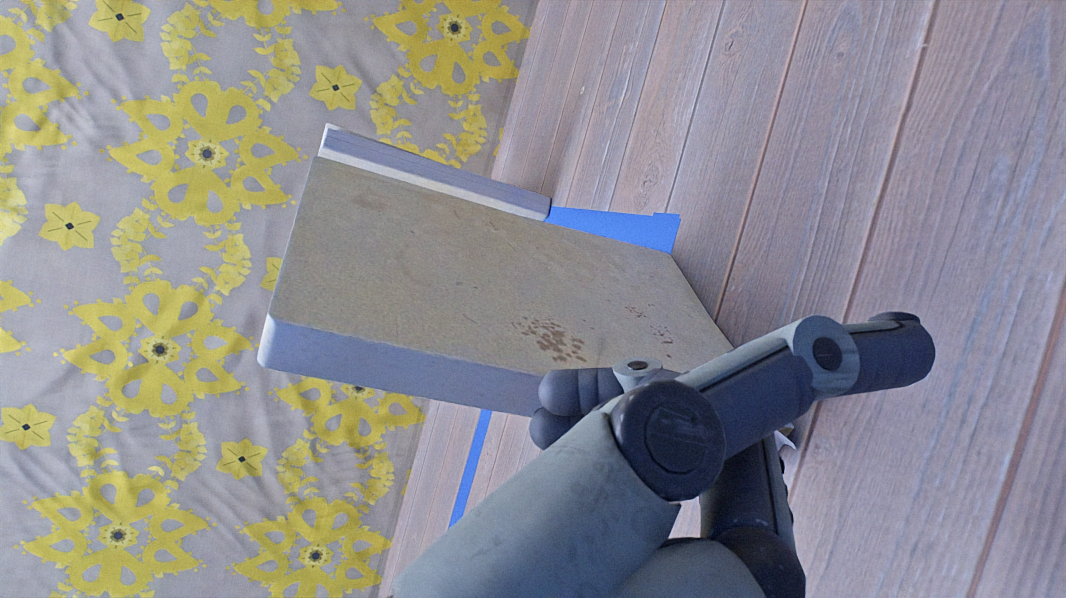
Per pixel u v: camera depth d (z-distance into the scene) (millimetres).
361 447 822
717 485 122
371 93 763
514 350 230
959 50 232
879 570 214
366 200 291
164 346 730
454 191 566
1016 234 198
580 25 638
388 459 836
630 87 494
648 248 379
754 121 338
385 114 771
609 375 180
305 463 802
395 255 256
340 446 813
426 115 787
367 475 830
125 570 750
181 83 696
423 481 779
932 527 201
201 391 750
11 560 708
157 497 750
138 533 749
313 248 236
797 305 279
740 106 353
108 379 715
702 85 396
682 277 362
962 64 230
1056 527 169
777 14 341
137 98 685
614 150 494
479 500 585
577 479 100
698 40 413
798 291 281
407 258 258
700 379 119
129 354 719
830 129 285
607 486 99
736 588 95
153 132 694
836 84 288
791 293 284
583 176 539
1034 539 173
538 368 226
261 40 716
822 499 243
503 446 562
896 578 208
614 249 360
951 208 221
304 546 817
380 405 822
